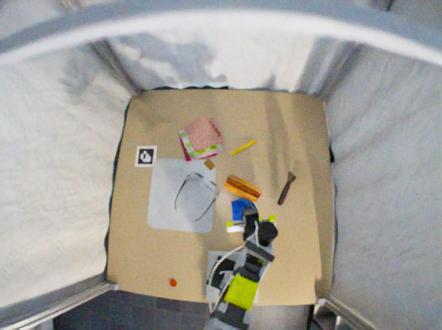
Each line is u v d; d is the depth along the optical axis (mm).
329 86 825
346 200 733
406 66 401
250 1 134
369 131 604
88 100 672
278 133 913
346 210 729
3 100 340
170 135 931
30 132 440
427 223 348
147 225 843
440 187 315
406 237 410
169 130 937
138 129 946
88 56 626
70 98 573
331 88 836
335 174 828
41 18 388
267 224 590
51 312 433
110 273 798
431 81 328
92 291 640
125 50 720
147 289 780
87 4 488
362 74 604
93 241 751
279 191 854
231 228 681
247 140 911
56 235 536
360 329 461
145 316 1381
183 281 785
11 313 328
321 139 899
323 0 134
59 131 554
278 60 764
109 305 1404
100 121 761
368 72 570
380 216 528
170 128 939
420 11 305
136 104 980
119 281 790
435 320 257
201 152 895
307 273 771
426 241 342
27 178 434
